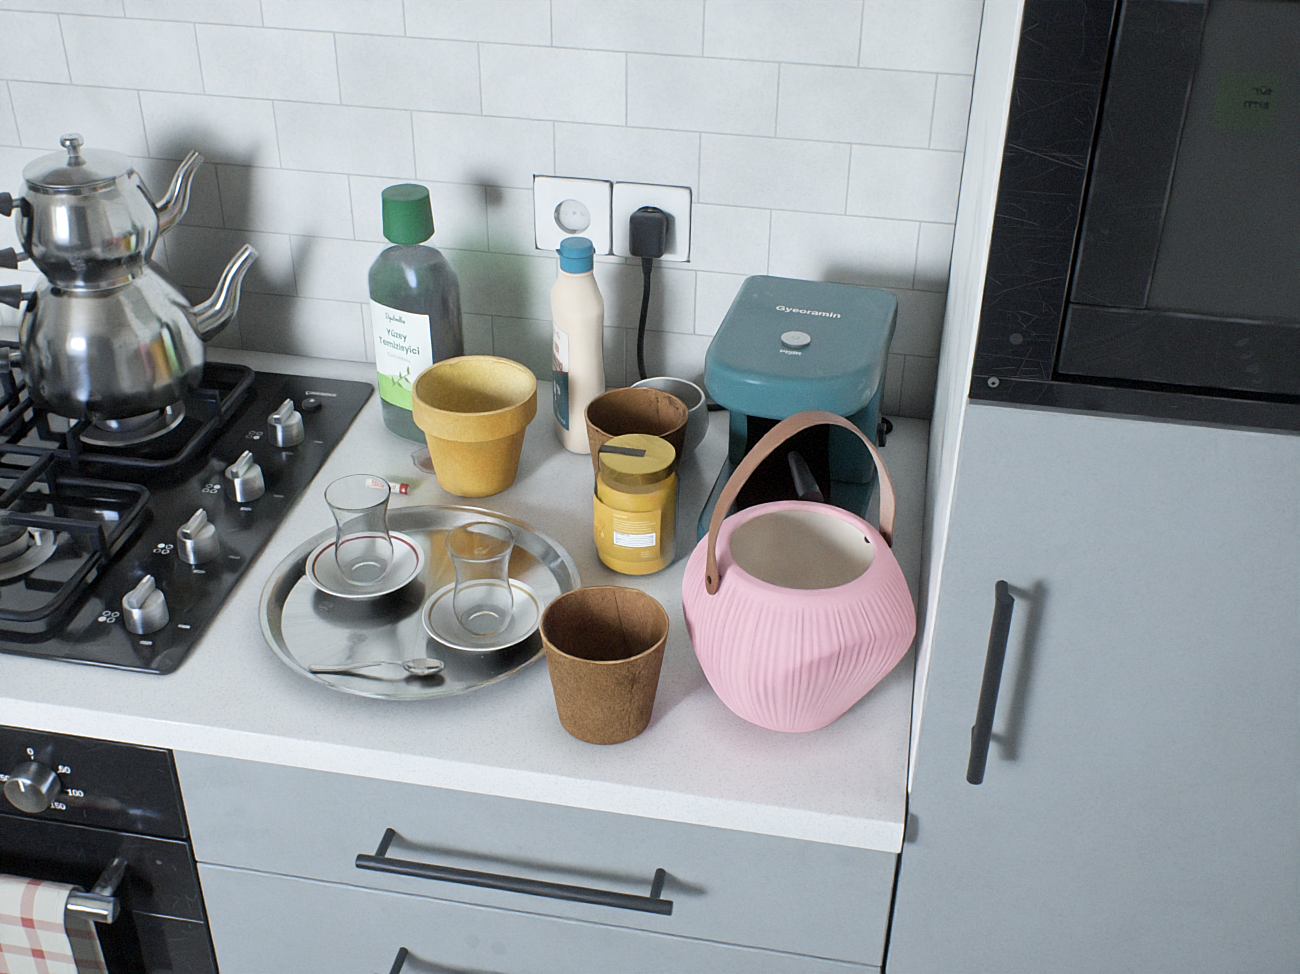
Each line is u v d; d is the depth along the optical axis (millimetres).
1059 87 842
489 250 1625
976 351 935
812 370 1287
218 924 1368
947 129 1465
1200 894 1134
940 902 1188
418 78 1537
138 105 1611
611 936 1279
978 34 1413
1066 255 892
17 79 1621
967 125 1468
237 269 1557
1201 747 1062
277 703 1234
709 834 1195
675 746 1197
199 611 1326
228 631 1312
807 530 1269
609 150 1540
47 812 1329
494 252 1625
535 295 1644
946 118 1460
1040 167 867
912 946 1220
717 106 1495
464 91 1535
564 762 1180
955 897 1182
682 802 1157
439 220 1617
